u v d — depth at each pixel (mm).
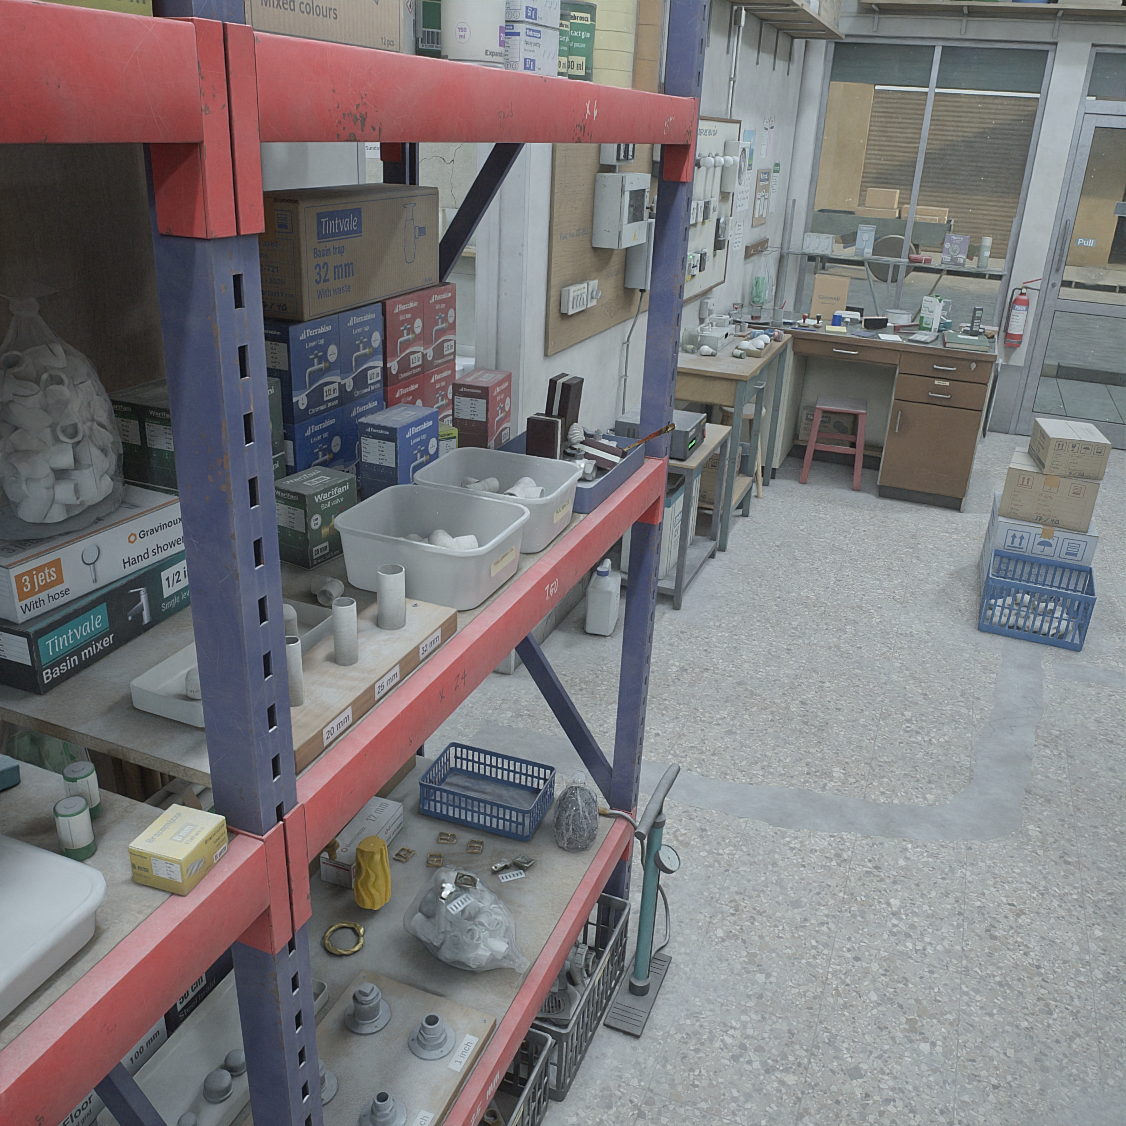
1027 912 2584
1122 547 5030
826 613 4162
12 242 1457
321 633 1173
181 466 747
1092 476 4110
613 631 3920
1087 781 3138
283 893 901
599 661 3696
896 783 3084
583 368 3688
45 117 526
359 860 1847
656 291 1790
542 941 1857
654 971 2327
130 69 573
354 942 1830
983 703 3551
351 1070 1556
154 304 1744
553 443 1669
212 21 625
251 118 676
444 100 907
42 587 1047
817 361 5921
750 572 4510
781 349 5175
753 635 3948
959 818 2936
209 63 629
